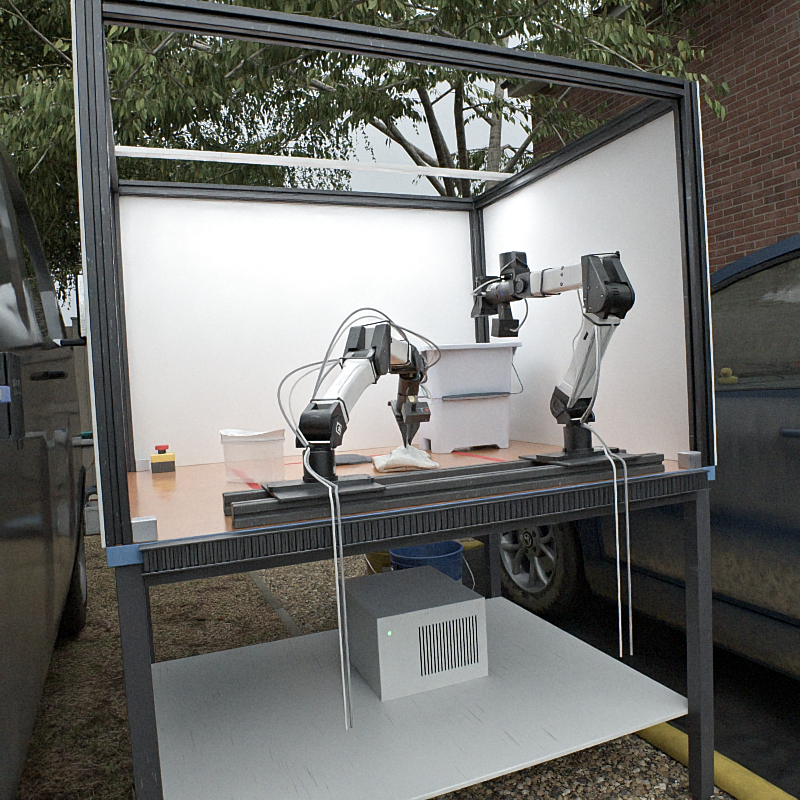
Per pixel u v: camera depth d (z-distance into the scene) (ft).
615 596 7.762
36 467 5.086
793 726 6.036
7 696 3.427
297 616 9.962
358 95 20.256
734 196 20.176
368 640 5.827
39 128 13.807
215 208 6.958
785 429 5.319
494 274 7.871
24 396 4.521
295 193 7.178
